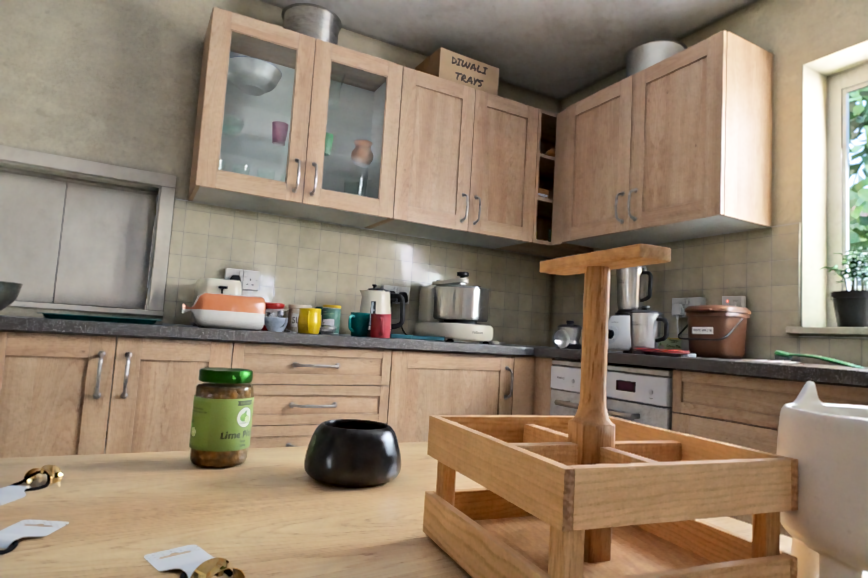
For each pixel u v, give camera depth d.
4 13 2.114
